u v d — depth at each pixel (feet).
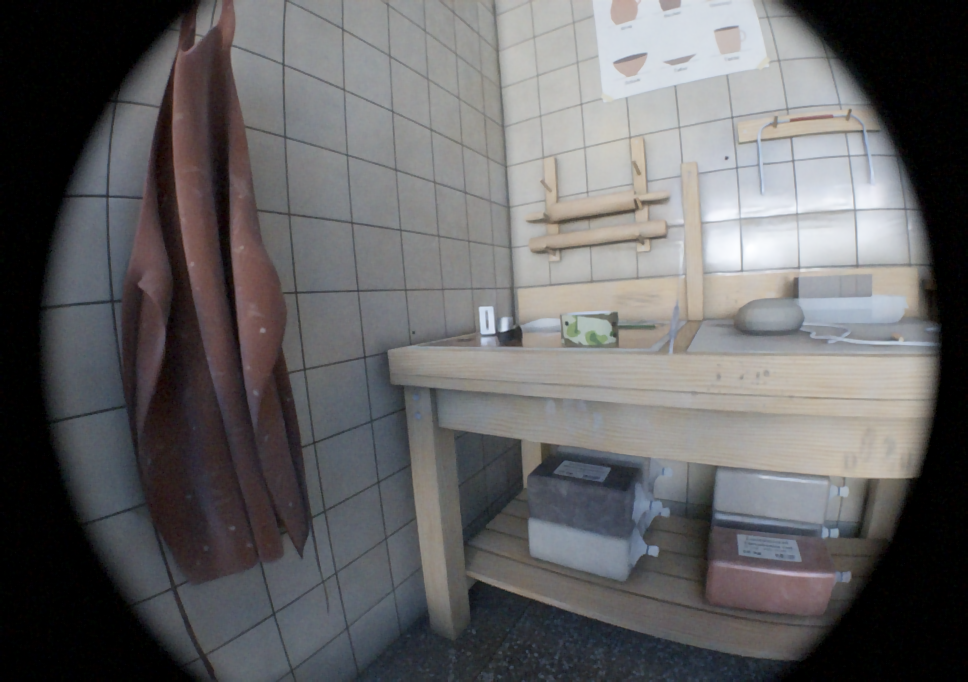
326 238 2.608
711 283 3.661
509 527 3.897
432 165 3.550
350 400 2.782
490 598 3.615
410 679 2.728
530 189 4.608
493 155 4.478
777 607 2.337
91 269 1.493
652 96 3.766
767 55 3.149
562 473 3.252
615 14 3.801
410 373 2.852
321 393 2.578
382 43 2.975
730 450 1.925
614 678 2.615
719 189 3.582
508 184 4.748
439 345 2.912
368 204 2.916
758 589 2.394
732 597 2.486
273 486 1.950
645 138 3.868
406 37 3.210
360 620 2.791
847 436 1.631
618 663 2.748
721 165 3.540
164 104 1.566
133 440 1.488
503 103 4.638
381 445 3.030
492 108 4.462
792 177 3.237
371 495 2.935
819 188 3.132
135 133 1.601
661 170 3.835
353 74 2.746
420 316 3.416
